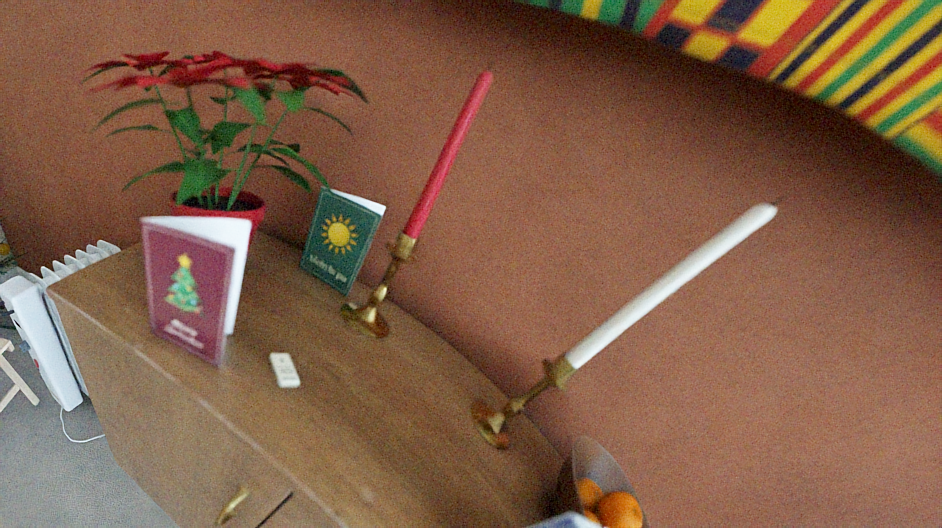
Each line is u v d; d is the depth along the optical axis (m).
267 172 0.400
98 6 0.226
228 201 0.353
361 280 0.442
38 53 0.366
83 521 1.092
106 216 0.799
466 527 0.255
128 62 0.162
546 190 0.135
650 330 0.117
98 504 1.118
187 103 0.358
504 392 0.346
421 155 0.216
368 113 0.216
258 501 0.384
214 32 0.214
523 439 0.301
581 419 0.243
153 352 0.350
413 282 0.370
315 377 0.334
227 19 0.189
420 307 0.389
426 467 0.285
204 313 0.284
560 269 0.175
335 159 0.305
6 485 1.155
